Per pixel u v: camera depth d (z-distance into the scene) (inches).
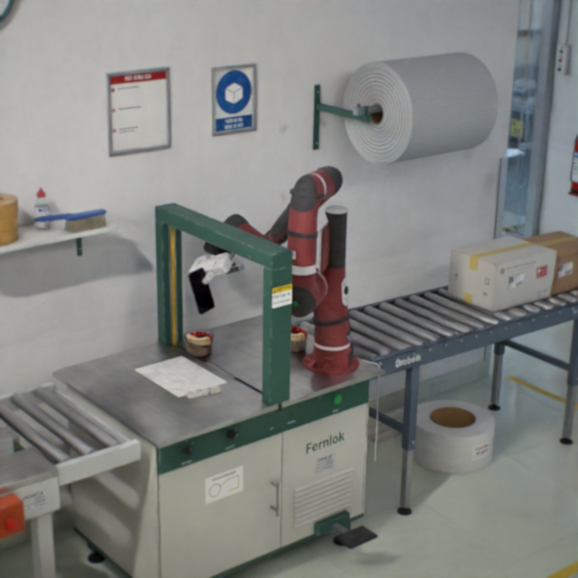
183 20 171.73
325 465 171.11
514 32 218.35
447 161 216.85
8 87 157.29
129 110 170.16
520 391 236.33
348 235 206.05
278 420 161.60
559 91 311.40
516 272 197.27
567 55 305.34
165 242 170.84
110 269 176.18
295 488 168.46
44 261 168.54
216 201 185.25
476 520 188.82
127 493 158.05
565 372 245.81
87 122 166.47
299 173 194.62
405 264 217.67
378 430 216.40
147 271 180.64
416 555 178.79
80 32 161.71
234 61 179.66
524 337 263.99
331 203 201.22
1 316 166.67
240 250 154.94
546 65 309.32
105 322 178.39
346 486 175.22
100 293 176.28
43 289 169.78
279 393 157.56
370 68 185.12
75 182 168.04
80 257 172.21
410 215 214.70
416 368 181.18
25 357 171.16
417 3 200.52
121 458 146.51
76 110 164.80
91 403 161.03
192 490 155.55
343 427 171.25
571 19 303.53
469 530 185.91
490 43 215.05
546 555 179.49
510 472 204.21
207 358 172.20
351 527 186.07
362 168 203.51
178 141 177.34
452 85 185.56
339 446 171.90
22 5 155.20
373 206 207.92
